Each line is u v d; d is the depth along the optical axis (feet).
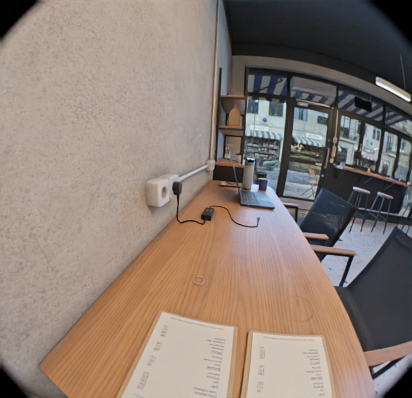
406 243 1.130
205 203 2.942
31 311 0.402
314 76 6.547
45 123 0.466
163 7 0.907
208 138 3.930
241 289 1.118
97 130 0.800
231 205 2.909
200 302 0.997
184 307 0.948
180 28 1.360
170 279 1.189
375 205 7.869
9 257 0.349
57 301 0.574
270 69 7.152
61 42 0.353
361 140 6.935
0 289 0.274
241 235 1.911
